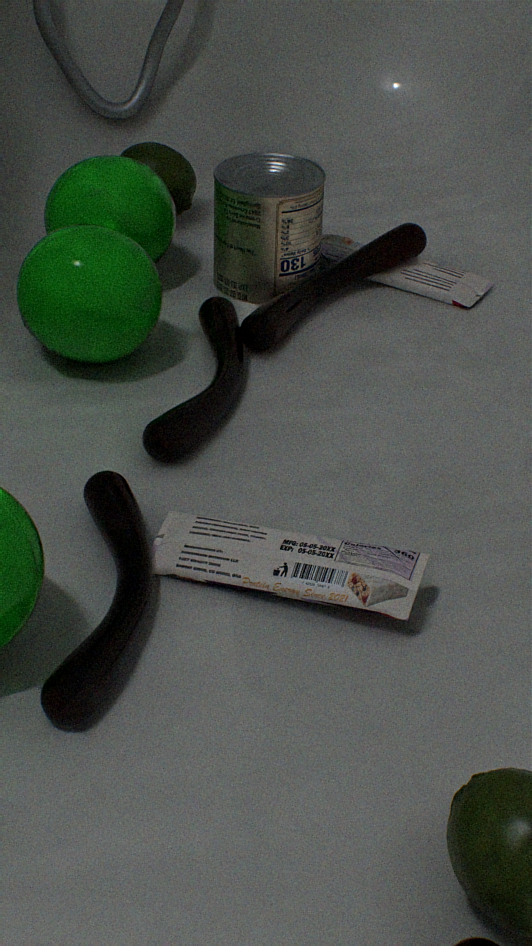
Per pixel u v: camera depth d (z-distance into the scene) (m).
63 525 0.794
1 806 0.618
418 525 0.804
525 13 1.194
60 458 0.851
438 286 1.036
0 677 0.686
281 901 0.580
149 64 1.243
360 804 0.626
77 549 0.776
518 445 0.875
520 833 0.538
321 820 0.617
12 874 0.587
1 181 1.169
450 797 0.631
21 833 0.606
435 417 0.902
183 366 0.949
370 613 0.738
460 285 1.037
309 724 0.667
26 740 0.652
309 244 1.016
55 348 0.915
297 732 0.663
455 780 0.639
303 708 0.676
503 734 0.664
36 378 0.928
